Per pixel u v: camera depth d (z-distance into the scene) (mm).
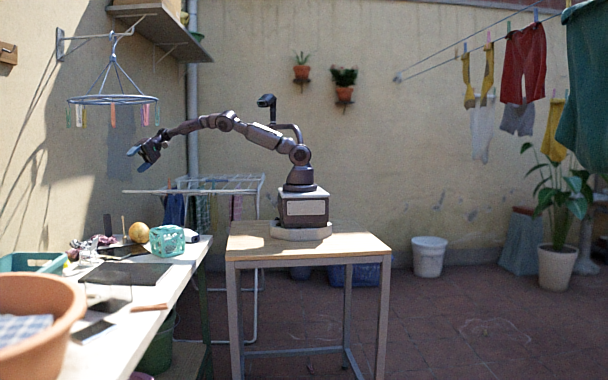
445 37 3228
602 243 3442
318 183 3351
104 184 1674
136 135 2071
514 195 3443
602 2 983
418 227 3441
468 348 2069
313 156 3318
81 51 1429
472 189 3417
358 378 1636
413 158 3357
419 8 3186
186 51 2565
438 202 3418
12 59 995
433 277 3213
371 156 3339
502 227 3478
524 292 2799
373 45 3215
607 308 2407
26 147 1104
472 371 1843
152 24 1881
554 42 3268
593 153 1054
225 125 1463
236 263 1254
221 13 3127
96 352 680
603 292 2678
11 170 1031
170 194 1728
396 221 3424
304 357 2044
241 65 3193
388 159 3349
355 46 3210
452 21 3211
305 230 1426
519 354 1961
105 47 1643
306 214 1430
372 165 3350
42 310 707
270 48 3184
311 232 1429
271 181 3332
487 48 1682
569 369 1767
